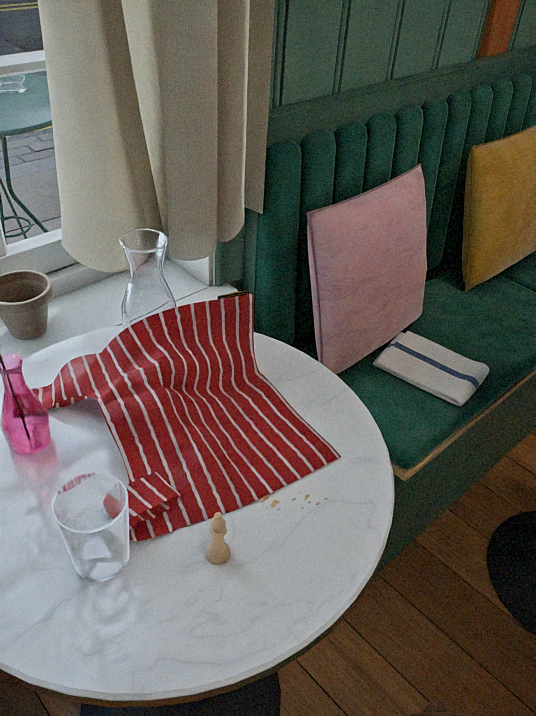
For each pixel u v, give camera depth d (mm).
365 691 1305
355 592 671
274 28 1108
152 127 964
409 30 1362
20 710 1239
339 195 1328
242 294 902
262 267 1290
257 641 623
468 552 1582
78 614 634
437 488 1504
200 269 1328
